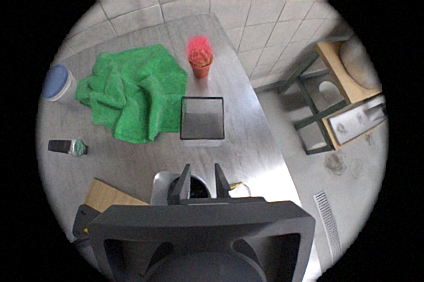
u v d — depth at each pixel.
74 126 0.325
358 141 1.263
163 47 0.370
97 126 0.328
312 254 0.289
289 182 0.323
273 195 0.315
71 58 0.367
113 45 0.380
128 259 0.071
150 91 0.300
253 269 0.058
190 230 0.058
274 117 1.265
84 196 0.293
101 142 0.321
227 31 0.576
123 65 0.358
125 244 0.070
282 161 0.333
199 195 0.276
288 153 1.202
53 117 0.327
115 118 0.323
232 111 0.353
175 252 0.058
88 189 0.290
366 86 0.714
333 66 0.749
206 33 0.402
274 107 1.286
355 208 1.122
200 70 0.326
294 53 0.883
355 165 1.209
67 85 0.304
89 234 0.056
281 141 1.221
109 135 0.325
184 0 0.405
